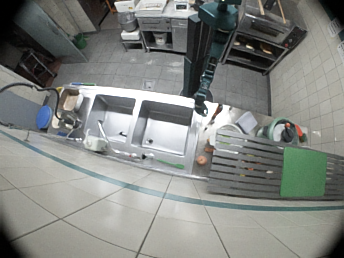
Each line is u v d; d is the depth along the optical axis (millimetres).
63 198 234
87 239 147
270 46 1753
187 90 1674
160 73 2308
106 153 1179
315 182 558
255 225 292
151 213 305
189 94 1802
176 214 326
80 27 2428
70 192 275
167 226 254
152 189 530
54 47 1926
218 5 554
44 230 123
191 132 1179
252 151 632
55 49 1989
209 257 164
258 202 536
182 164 1132
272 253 165
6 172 207
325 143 884
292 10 1084
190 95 1860
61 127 1148
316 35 955
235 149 639
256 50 1785
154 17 1573
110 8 2578
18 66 2712
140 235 200
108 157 1063
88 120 1275
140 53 2425
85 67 2457
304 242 182
